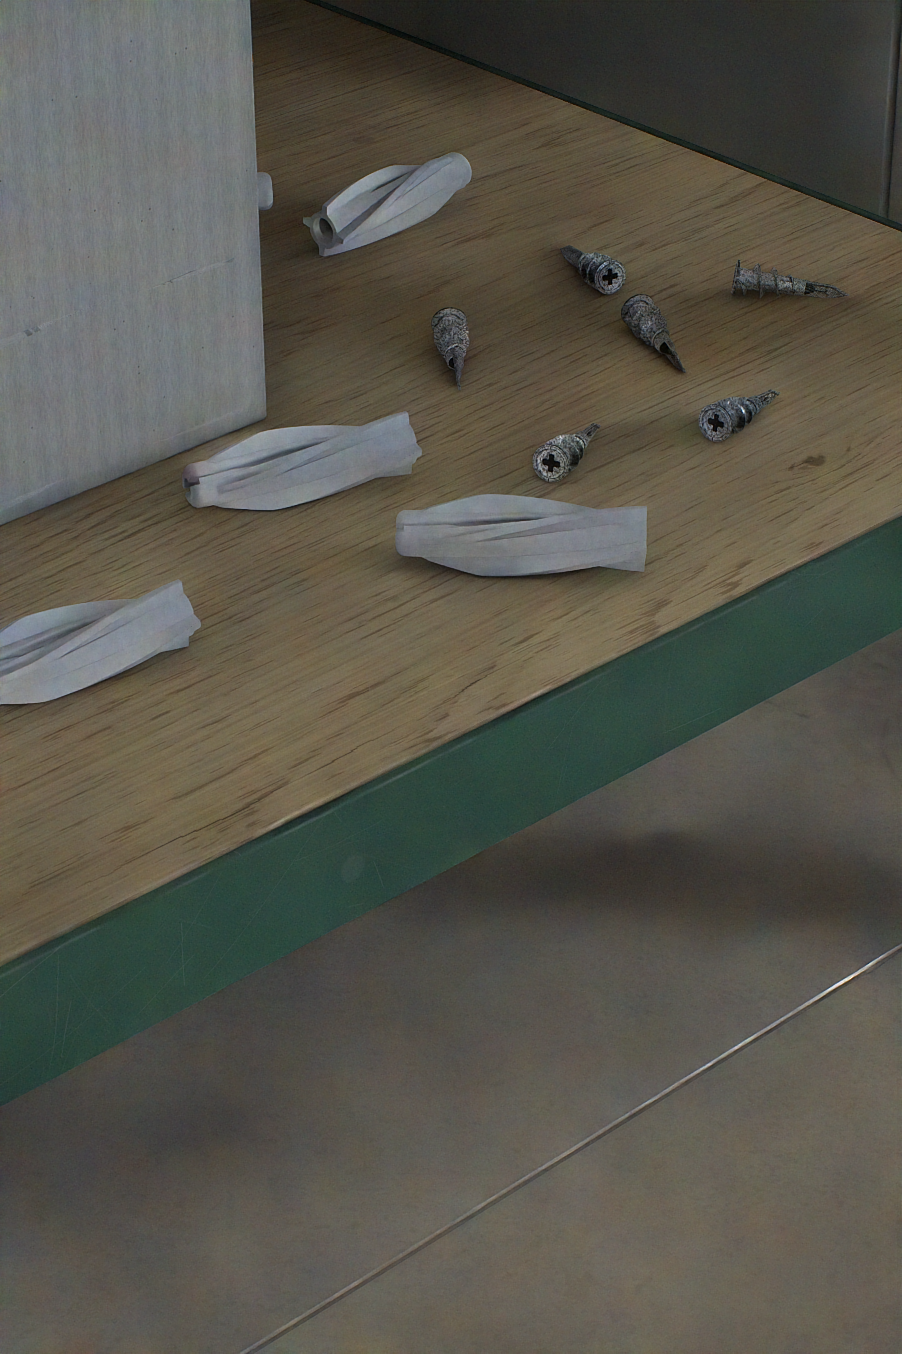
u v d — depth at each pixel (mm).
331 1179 1070
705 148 1341
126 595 932
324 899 848
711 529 965
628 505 978
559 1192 1063
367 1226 1049
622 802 1265
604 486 989
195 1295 1021
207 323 994
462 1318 1012
